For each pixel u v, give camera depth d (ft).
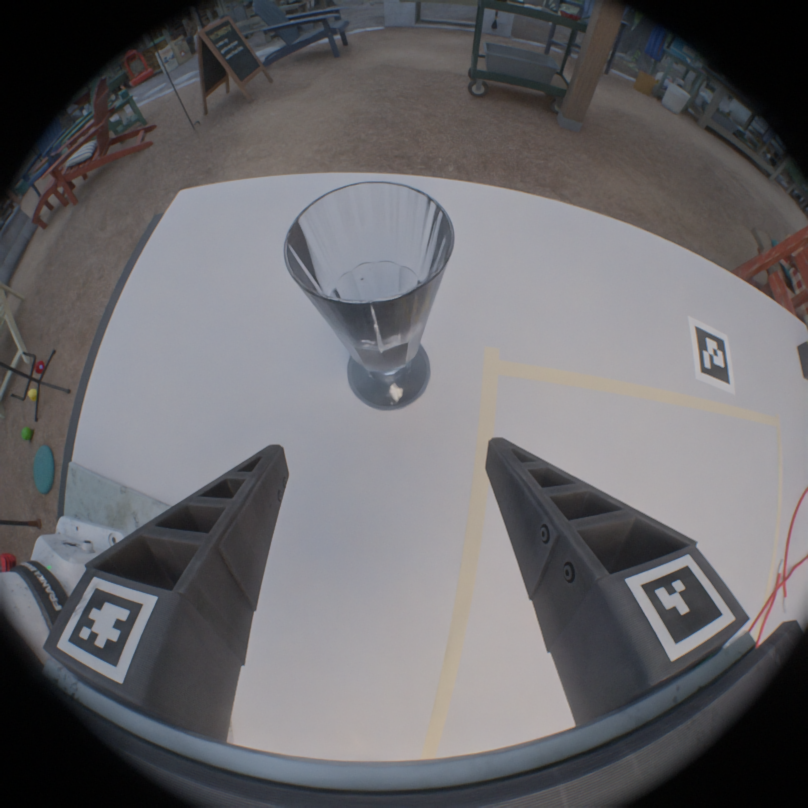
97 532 0.783
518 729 0.702
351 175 1.232
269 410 0.971
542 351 1.020
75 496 0.839
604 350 1.025
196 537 0.182
